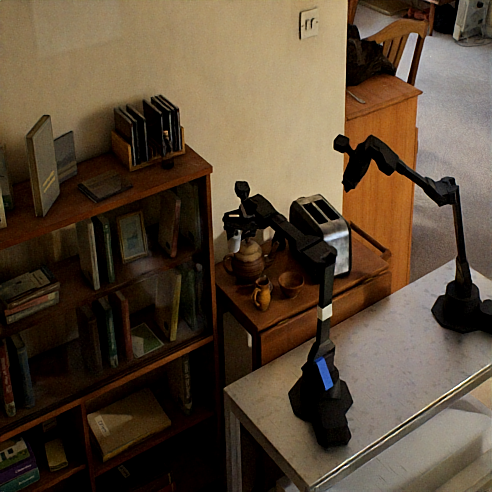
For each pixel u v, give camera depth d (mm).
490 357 2795
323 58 3193
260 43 3002
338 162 3422
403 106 3639
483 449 3108
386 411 2605
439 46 7145
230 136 3064
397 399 2647
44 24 2525
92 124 2727
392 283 3998
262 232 3310
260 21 2971
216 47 2901
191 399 3048
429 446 3012
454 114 6001
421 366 2771
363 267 3075
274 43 3038
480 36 7310
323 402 2562
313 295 2944
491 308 2916
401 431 2574
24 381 2609
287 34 3058
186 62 2853
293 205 3091
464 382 2704
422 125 5870
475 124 5851
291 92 3159
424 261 4480
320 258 2422
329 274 2445
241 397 2682
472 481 3017
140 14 2695
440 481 2990
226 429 2778
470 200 4991
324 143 3342
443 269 3227
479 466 3074
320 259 2418
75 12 2568
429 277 3187
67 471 2787
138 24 2703
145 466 3082
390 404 2630
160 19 2742
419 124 5886
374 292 3063
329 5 3125
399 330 2931
